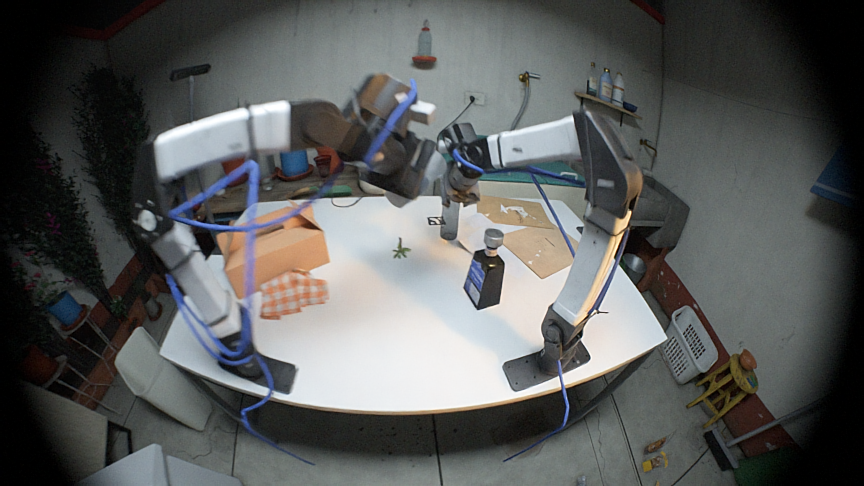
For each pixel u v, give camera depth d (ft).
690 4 1.603
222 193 3.881
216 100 3.633
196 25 2.296
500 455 2.802
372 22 3.447
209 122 0.636
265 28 3.036
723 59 1.560
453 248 2.610
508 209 3.266
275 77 3.738
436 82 4.242
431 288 2.153
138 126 2.442
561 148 1.055
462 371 1.534
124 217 3.264
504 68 4.122
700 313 3.378
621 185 0.794
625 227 0.984
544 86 4.318
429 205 3.324
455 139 1.718
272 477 2.009
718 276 2.901
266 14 2.834
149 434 1.428
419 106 1.233
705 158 3.126
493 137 1.382
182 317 1.513
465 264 2.417
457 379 1.485
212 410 2.612
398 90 0.962
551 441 2.868
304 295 1.964
